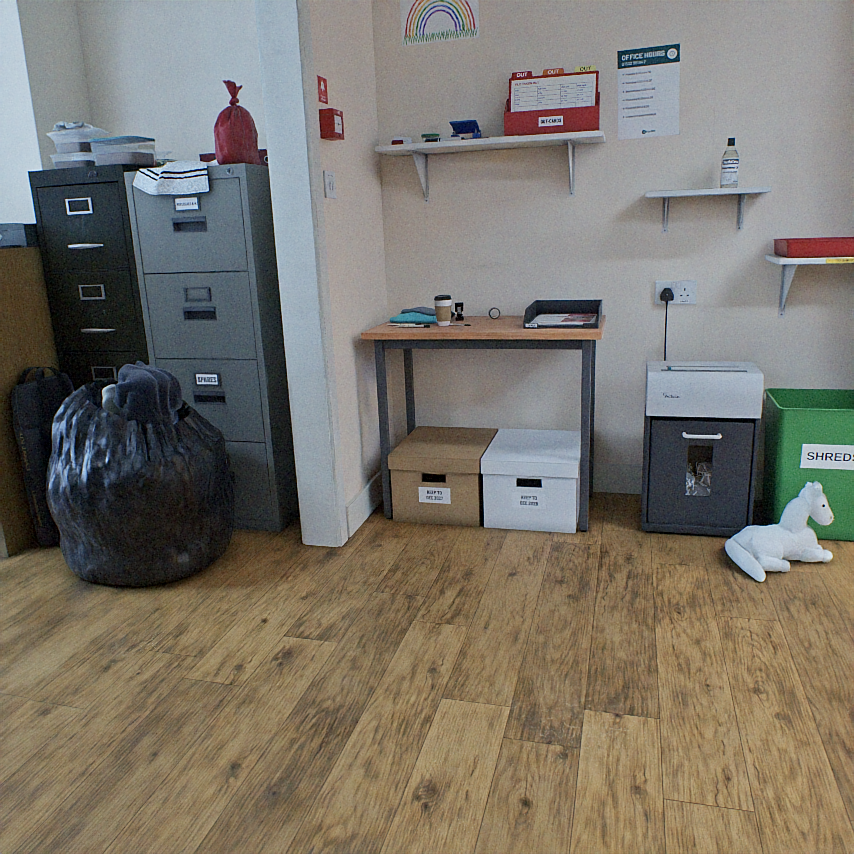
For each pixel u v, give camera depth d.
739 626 2.007
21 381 2.643
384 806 1.437
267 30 2.207
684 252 2.725
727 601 2.139
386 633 2.052
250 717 1.719
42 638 2.094
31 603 2.300
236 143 2.493
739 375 2.409
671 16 2.536
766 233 2.637
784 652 1.878
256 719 1.711
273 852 1.339
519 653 1.930
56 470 2.337
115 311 2.719
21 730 1.700
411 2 2.741
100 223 2.639
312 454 2.546
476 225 2.896
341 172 2.550
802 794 1.416
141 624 2.151
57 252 2.718
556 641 1.977
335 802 1.452
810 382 2.729
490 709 1.712
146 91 3.104
